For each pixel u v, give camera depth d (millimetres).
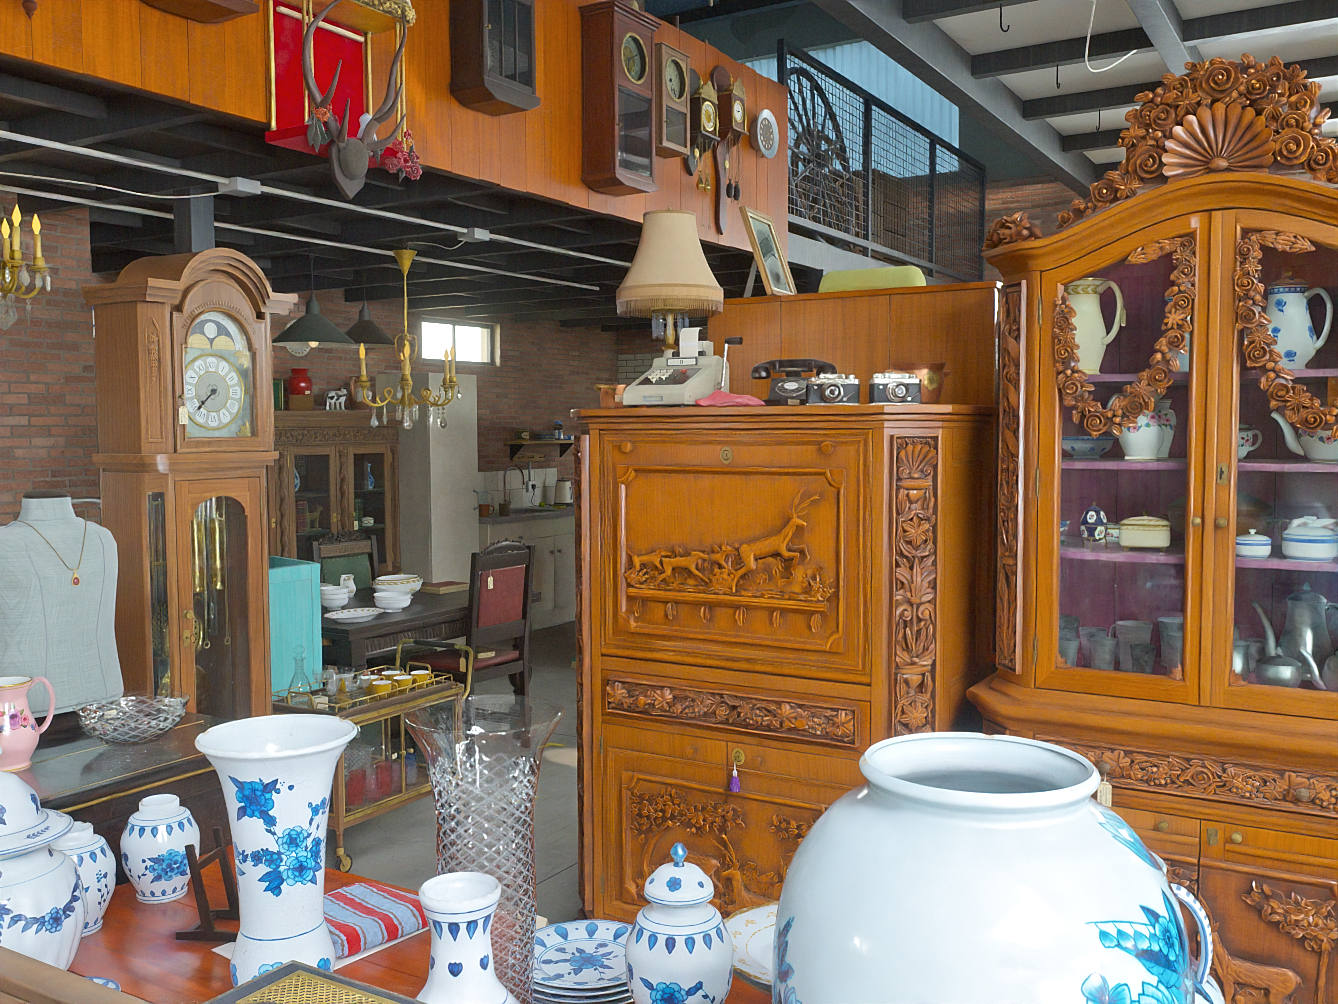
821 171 6634
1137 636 2941
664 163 5131
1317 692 2567
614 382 11046
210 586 3940
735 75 5653
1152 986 865
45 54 2781
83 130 3553
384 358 8524
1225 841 2642
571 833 4631
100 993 1301
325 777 1439
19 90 3267
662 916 1370
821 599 3038
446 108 3953
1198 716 2673
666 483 3276
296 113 3400
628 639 3371
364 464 7942
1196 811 2664
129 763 2288
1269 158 2533
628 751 3387
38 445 4914
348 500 7817
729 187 5460
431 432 8225
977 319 3373
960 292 3394
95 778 2191
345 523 7769
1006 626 2934
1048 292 2807
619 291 3628
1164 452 3018
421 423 8245
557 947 1769
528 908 3910
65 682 2556
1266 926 2605
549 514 9239
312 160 3934
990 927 852
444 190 4453
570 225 5455
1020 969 840
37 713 2511
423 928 1924
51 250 4938
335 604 5403
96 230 5550
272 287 7645
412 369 8766
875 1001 872
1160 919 893
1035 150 7124
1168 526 2821
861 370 3561
